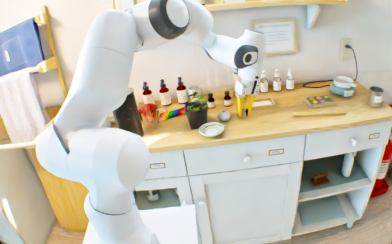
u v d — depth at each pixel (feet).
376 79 4.332
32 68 3.619
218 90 4.183
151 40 1.824
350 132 3.181
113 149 1.303
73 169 1.370
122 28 1.569
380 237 3.910
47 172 4.891
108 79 1.484
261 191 3.650
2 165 4.132
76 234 5.278
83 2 3.701
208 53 3.059
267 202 3.762
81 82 1.453
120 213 1.597
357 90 3.846
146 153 1.428
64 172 1.423
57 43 3.995
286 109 3.596
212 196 3.677
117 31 1.543
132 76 4.314
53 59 3.973
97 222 1.592
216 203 3.746
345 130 3.164
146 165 1.416
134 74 4.299
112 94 1.515
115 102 1.573
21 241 4.143
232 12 3.843
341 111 3.329
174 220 2.381
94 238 2.247
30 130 4.086
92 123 1.621
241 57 2.758
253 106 3.681
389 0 3.526
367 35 3.937
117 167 1.280
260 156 3.327
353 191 4.464
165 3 1.635
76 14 3.786
